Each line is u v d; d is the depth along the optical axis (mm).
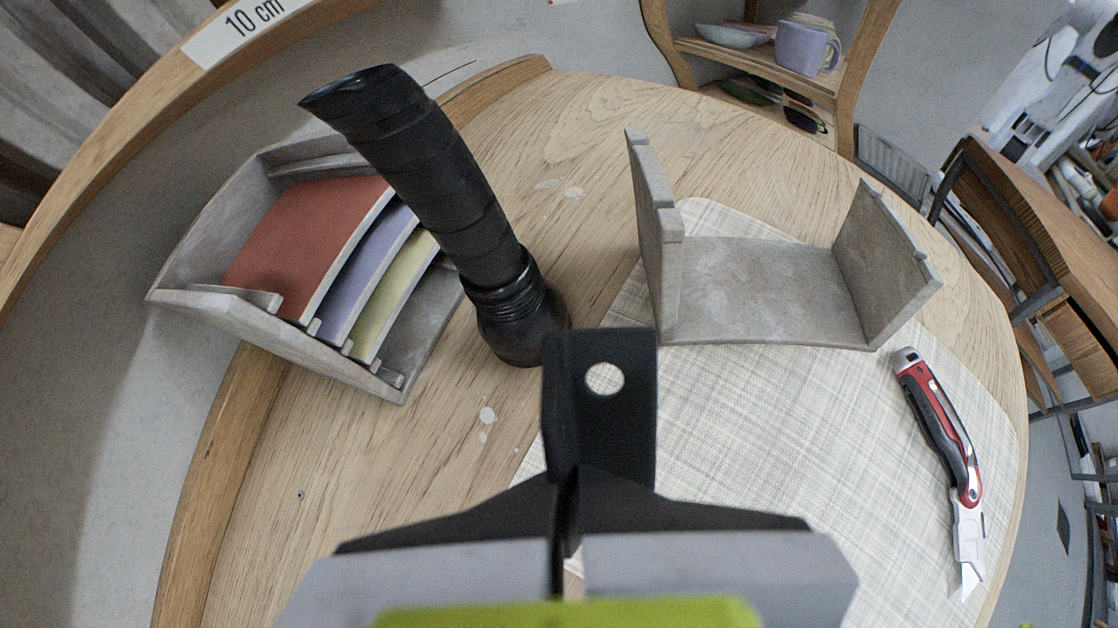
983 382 164
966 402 175
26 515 169
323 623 56
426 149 88
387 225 185
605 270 238
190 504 298
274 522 332
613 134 208
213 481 307
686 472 245
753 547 55
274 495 329
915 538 208
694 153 195
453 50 99
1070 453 431
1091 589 486
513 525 71
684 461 244
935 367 180
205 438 283
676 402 240
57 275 69
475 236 143
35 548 188
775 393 222
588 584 54
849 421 211
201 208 148
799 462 225
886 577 218
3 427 112
